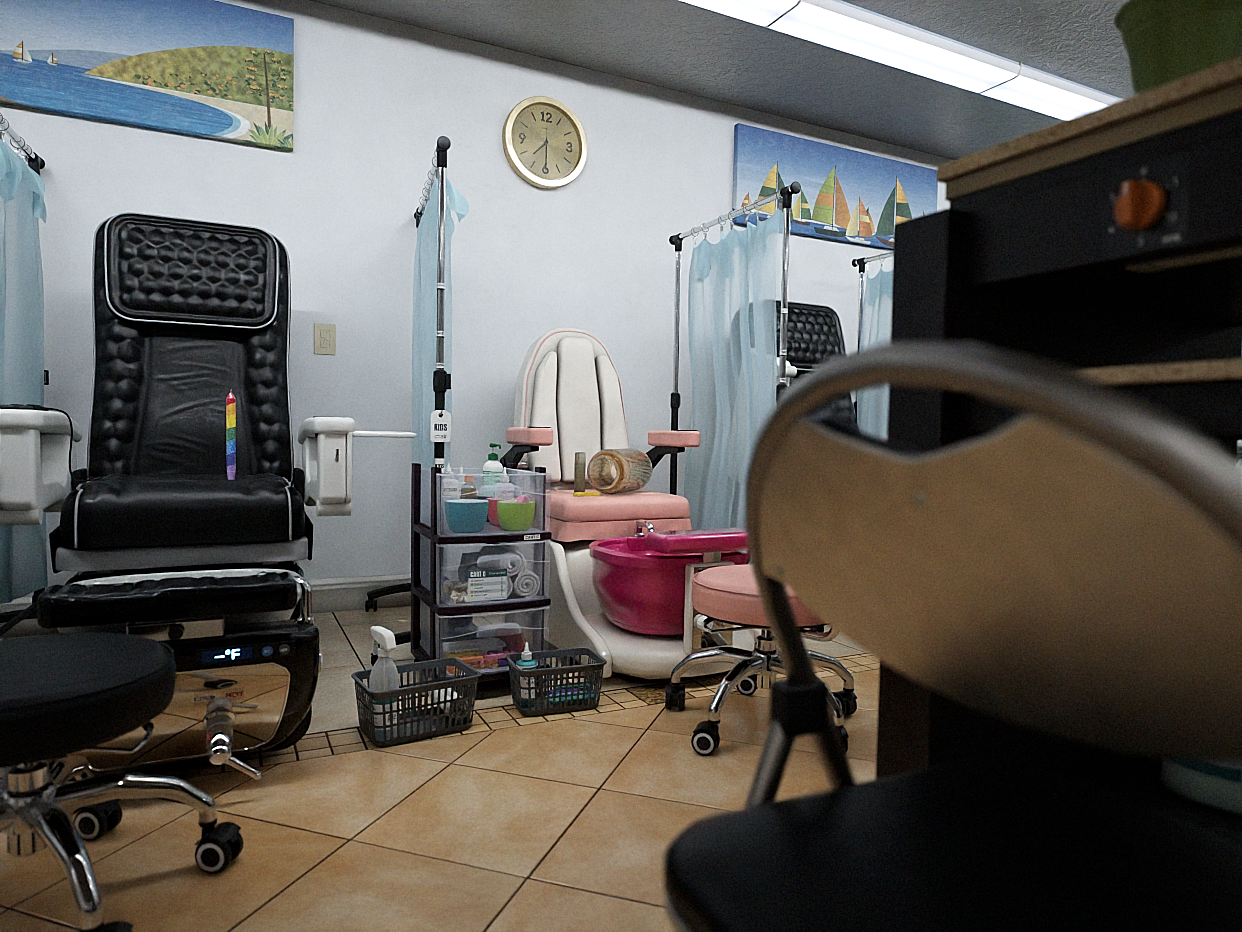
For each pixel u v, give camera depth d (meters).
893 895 0.467
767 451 0.527
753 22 3.044
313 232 3.089
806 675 0.638
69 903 1.209
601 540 2.594
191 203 2.896
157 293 2.407
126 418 2.361
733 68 3.546
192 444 2.432
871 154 4.359
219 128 2.892
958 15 3.062
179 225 2.477
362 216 3.169
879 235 4.365
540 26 3.209
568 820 1.504
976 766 0.662
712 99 3.879
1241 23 0.712
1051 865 0.500
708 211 3.901
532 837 1.438
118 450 2.330
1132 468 0.307
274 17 2.956
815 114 4.035
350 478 2.149
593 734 1.937
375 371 3.221
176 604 1.487
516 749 1.836
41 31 2.640
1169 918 0.447
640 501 2.751
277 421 2.547
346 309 3.158
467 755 1.796
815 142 4.133
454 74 3.306
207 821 1.306
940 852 0.515
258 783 1.634
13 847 1.152
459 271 3.357
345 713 2.046
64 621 1.408
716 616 1.885
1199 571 0.300
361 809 1.531
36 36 2.634
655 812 1.542
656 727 1.991
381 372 3.232
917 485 0.415
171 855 1.352
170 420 2.415
